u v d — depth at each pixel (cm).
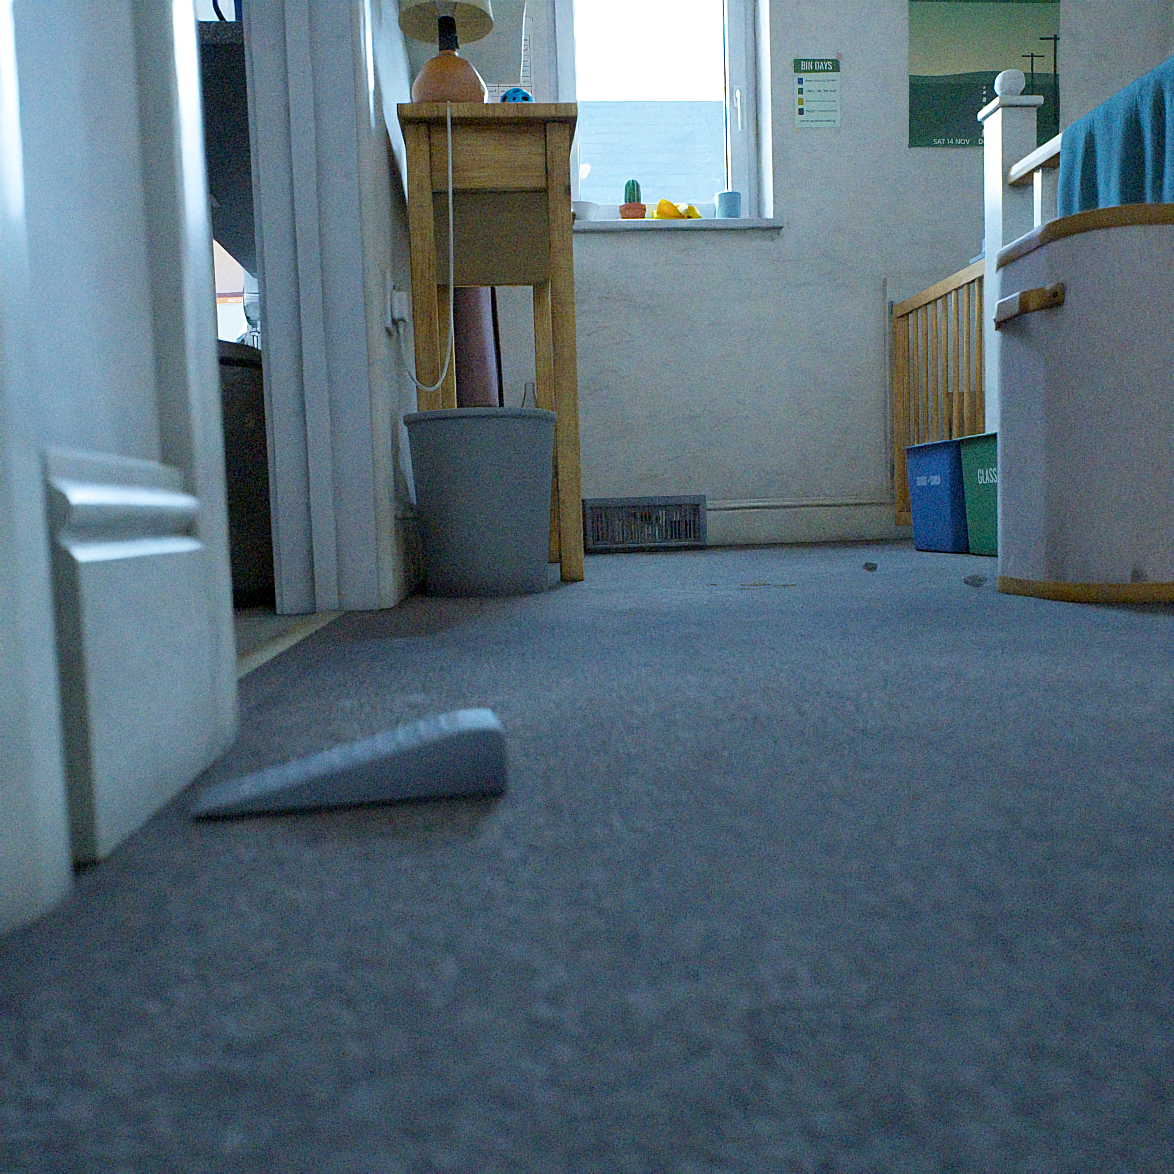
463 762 42.8
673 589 154.3
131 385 46.3
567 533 180.6
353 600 135.0
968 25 333.1
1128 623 94.6
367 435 133.6
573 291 177.8
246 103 187.7
